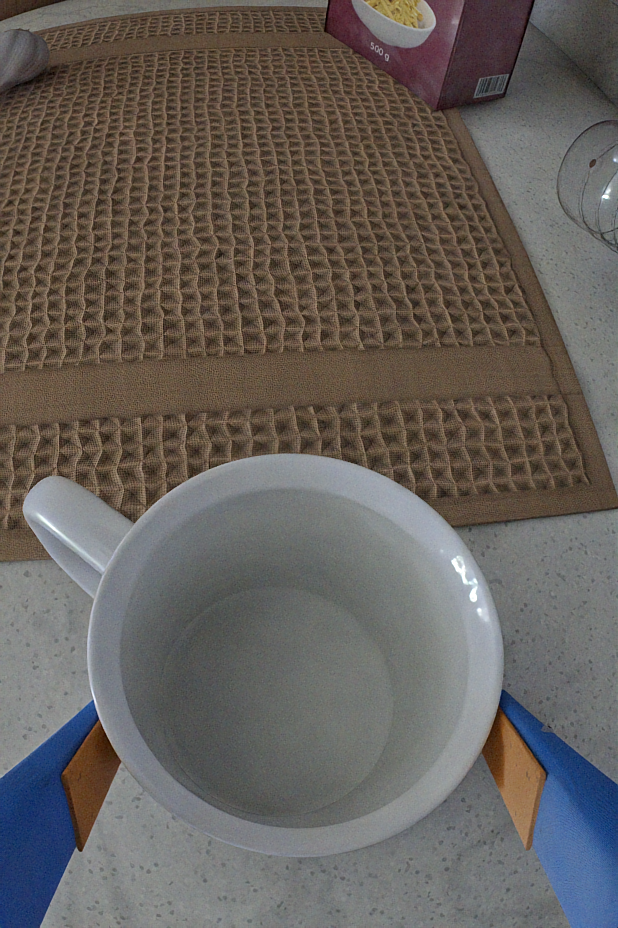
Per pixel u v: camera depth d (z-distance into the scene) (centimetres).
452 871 18.9
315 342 27.7
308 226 30.8
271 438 25.4
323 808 18.2
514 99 39.8
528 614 23.4
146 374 26.1
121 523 14.8
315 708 20.5
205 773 19.2
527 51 44.6
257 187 31.9
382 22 35.9
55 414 24.9
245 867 18.5
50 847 9.0
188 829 18.9
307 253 30.0
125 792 19.2
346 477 15.1
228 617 21.6
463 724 13.0
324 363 27.2
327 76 37.8
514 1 30.8
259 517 16.6
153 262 28.9
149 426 25.1
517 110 39.1
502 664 13.2
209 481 14.6
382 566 17.4
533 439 26.6
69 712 20.2
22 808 8.7
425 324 28.7
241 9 42.2
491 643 13.5
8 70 32.3
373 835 11.4
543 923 17.9
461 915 18.1
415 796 12.1
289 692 20.7
